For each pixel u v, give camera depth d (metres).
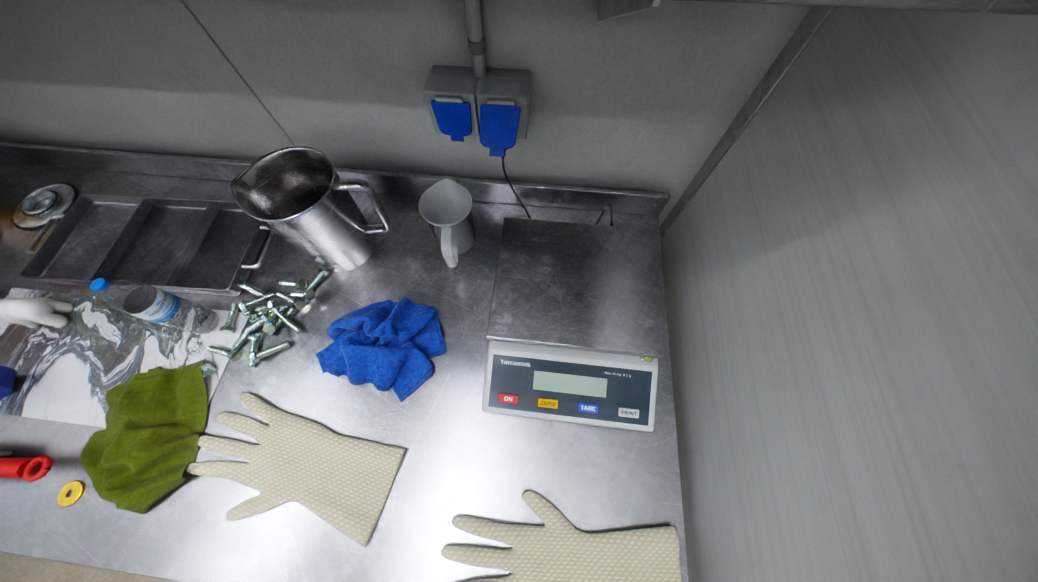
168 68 0.563
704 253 0.589
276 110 0.618
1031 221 0.202
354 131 0.643
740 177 0.504
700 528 0.519
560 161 0.653
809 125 0.381
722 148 0.557
